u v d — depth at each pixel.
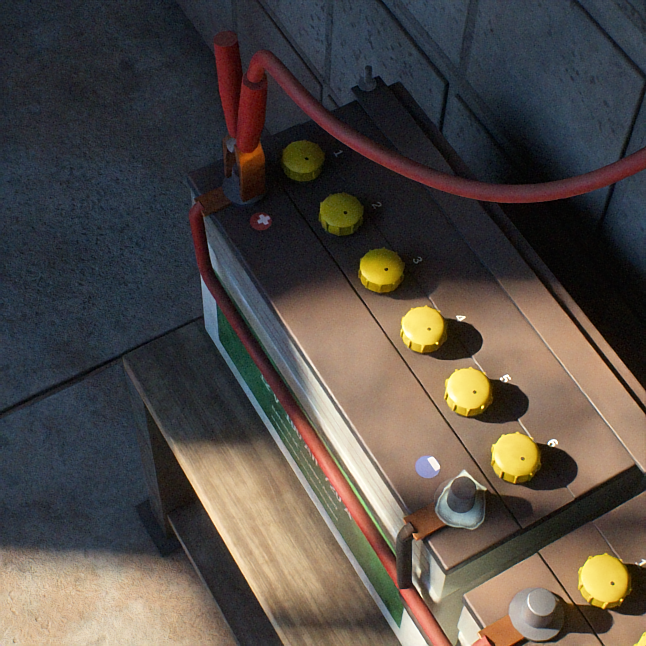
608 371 0.888
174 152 1.619
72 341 1.481
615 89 0.934
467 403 0.860
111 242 1.550
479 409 0.863
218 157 1.617
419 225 0.951
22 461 1.404
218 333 1.096
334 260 0.936
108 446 1.415
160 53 1.701
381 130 0.992
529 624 0.795
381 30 1.227
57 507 1.378
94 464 1.404
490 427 0.869
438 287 0.924
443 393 0.882
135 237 1.554
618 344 1.082
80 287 1.517
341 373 0.888
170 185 1.594
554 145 1.039
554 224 1.093
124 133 1.633
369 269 0.911
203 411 1.099
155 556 1.353
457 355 0.897
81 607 1.324
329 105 1.420
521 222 1.142
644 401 0.881
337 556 1.036
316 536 1.044
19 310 1.500
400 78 1.234
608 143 0.970
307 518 1.052
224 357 1.115
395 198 0.963
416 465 0.854
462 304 0.918
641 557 0.825
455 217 0.950
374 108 1.001
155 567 1.347
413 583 0.901
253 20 1.515
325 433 0.938
